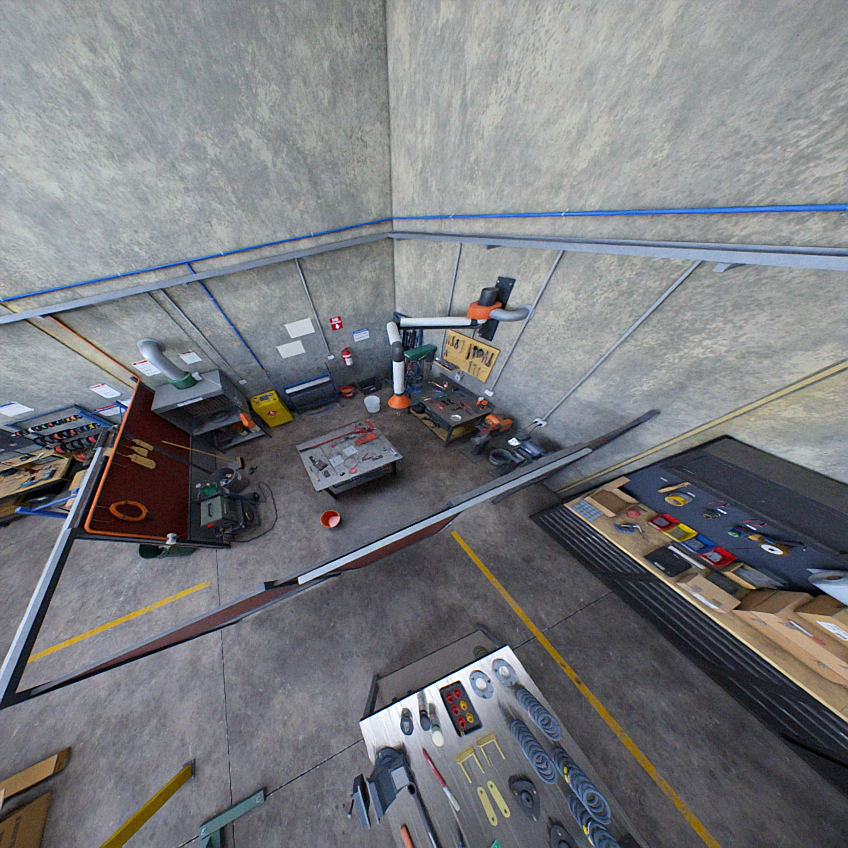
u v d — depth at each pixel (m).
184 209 2.388
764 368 1.299
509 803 1.309
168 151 2.088
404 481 3.649
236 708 2.199
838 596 1.320
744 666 1.676
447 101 1.911
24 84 1.658
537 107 1.511
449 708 1.568
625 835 1.206
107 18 1.593
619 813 1.249
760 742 1.736
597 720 1.895
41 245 2.232
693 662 2.029
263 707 2.181
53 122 1.799
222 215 2.521
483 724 1.507
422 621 2.461
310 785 1.857
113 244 2.395
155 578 3.117
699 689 1.936
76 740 2.189
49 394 3.249
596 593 2.437
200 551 3.293
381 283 3.773
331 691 2.196
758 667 1.607
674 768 1.709
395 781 1.345
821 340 1.125
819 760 1.575
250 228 2.684
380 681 2.078
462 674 1.669
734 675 1.773
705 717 1.840
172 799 1.895
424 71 1.939
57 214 2.130
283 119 2.182
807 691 1.415
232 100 2.008
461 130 1.934
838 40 0.825
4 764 2.143
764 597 1.622
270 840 1.717
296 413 5.187
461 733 1.458
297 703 2.171
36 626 1.322
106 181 2.090
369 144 2.513
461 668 1.697
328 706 2.134
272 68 1.961
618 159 1.350
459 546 2.911
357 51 2.047
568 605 2.400
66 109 1.779
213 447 4.322
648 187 1.313
